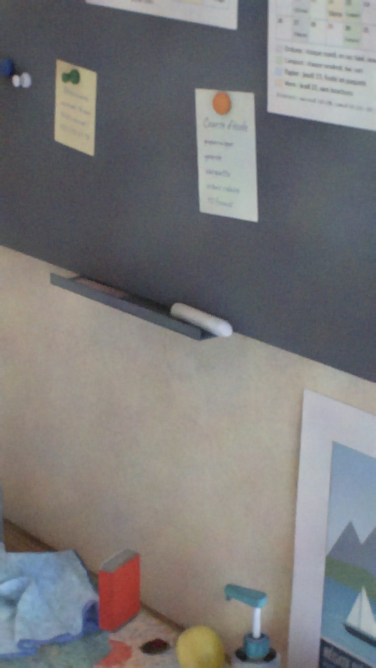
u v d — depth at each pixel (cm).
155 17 183.8
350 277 165.7
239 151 176.2
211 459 194.4
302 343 174.1
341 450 174.0
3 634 200.9
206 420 193.7
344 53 159.8
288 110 168.3
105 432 212.8
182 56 181.2
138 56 187.9
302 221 170.1
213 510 196.2
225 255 182.0
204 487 196.8
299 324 173.9
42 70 205.2
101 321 208.2
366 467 171.1
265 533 188.6
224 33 174.4
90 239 204.0
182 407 197.2
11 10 208.4
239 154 176.3
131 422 207.2
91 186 201.4
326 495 176.9
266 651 179.0
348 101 160.7
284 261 173.8
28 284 221.4
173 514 203.5
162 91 185.5
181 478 200.5
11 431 233.5
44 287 218.1
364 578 174.2
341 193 164.3
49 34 202.3
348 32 158.8
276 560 187.9
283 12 165.9
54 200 209.1
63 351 217.4
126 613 203.4
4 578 205.2
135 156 192.4
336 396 173.3
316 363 175.0
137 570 204.0
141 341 201.6
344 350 168.7
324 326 170.6
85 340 212.3
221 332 181.4
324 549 178.6
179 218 187.7
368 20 156.2
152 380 201.4
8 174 217.2
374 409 168.8
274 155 171.7
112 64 192.5
